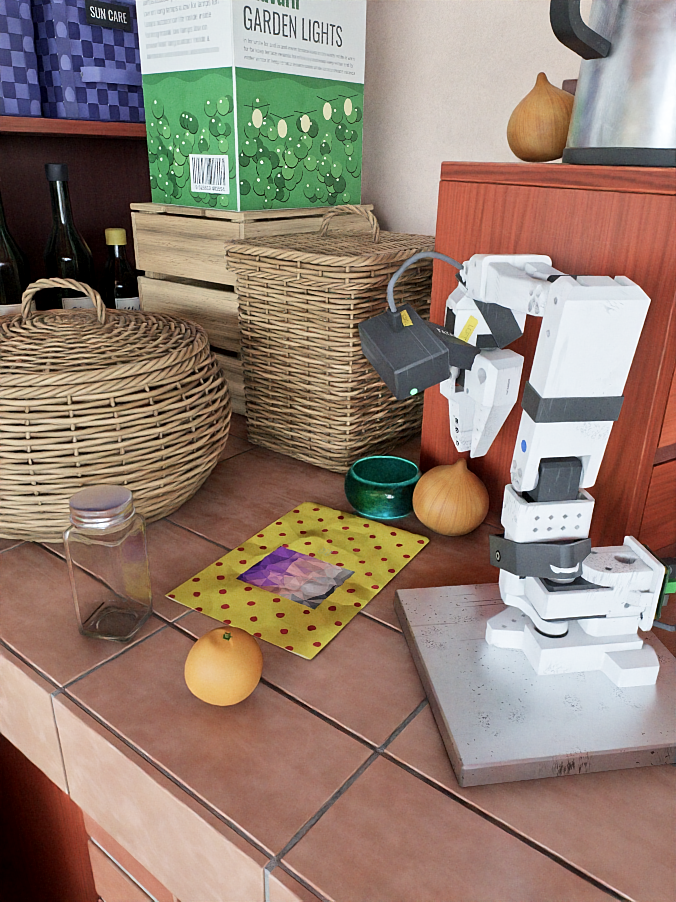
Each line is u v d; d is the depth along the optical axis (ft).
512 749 1.354
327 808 1.295
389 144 3.755
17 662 1.642
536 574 1.524
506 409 1.922
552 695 1.493
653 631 1.796
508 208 2.062
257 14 2.679
